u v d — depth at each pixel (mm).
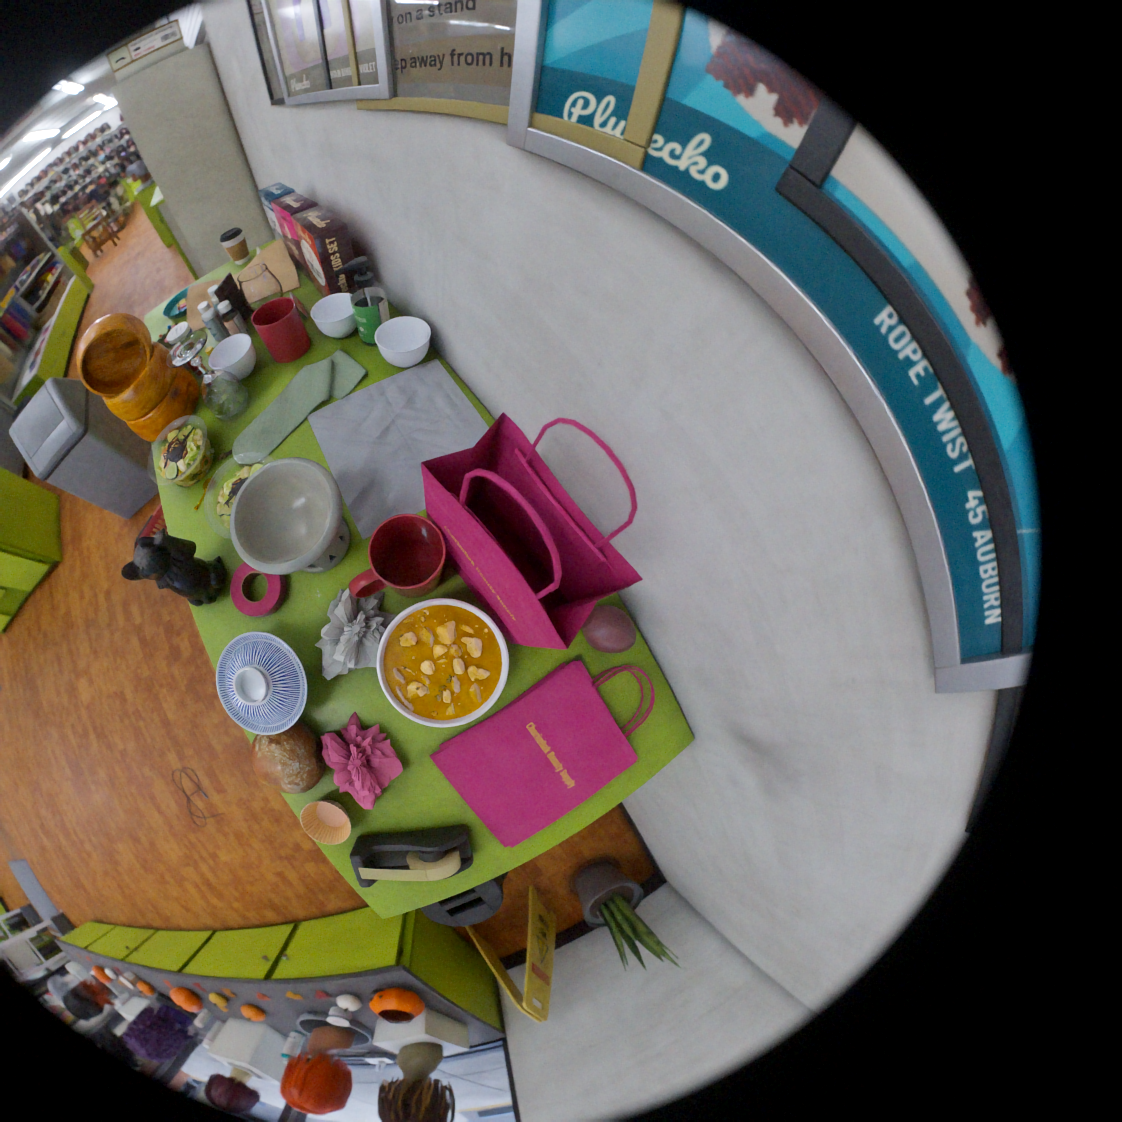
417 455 489
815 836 149
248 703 337
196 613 442
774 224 61
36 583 1351
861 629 115
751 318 116
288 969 598
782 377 120
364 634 407
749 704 257
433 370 528
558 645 243
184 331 535
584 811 370
